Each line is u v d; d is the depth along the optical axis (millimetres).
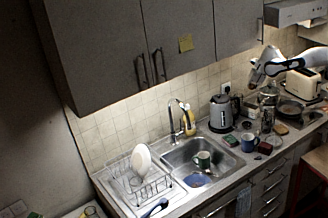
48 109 1501
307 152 2201
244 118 2173
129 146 1934
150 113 1907
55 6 1003
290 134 1996
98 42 1181
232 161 1882
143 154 1709
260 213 2208
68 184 1799
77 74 1197
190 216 1709
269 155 1860
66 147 1674
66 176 1764
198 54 1519
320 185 2858
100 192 1789
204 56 1548
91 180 1878
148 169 1698
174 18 1332
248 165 1811
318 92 2263
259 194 2052
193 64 1532
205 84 2062
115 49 1243
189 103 2061
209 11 1422
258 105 2276
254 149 1913
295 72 2249
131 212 1615
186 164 2092
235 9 1508
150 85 1442
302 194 2538
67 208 1878
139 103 1821
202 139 2052
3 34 1183
